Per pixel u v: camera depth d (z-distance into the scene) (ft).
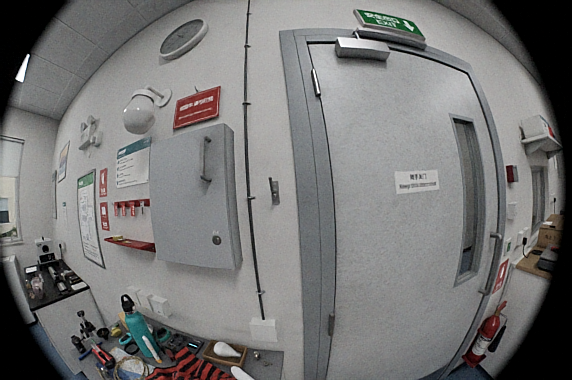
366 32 1.192
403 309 1.215
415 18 1.174
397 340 1.190
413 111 1.255
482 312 0.884
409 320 1.190
